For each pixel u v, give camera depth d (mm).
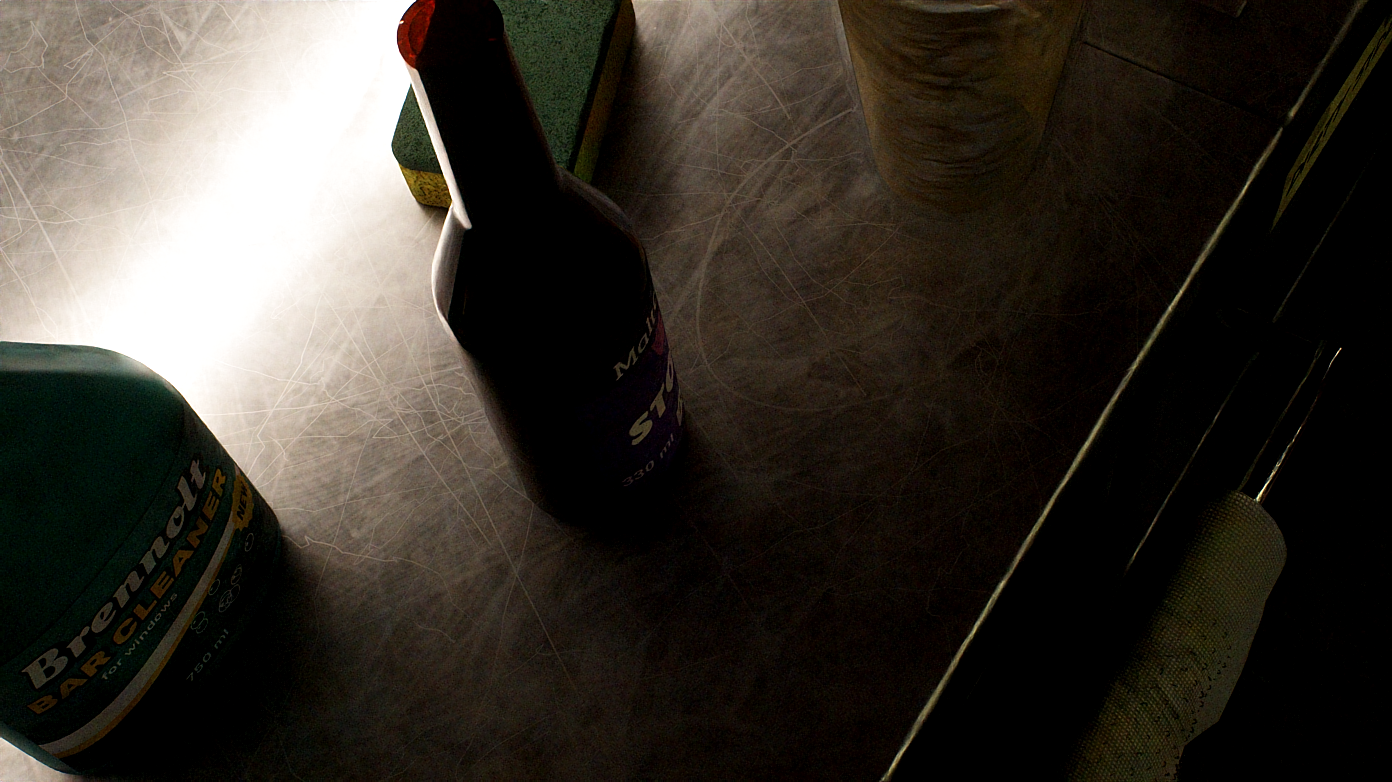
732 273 678
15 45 755
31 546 522
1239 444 1486
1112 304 657
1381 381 1495
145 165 725
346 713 625
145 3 757
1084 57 700
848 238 679
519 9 697
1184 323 887
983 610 617
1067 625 1090
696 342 668
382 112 724
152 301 699
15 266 712
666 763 606
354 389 675
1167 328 658
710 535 637
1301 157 755
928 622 616
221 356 687
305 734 623
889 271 672
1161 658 649
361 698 626
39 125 737
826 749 602
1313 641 1416
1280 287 1339
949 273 669
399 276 693
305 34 743
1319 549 1444
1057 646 1122
